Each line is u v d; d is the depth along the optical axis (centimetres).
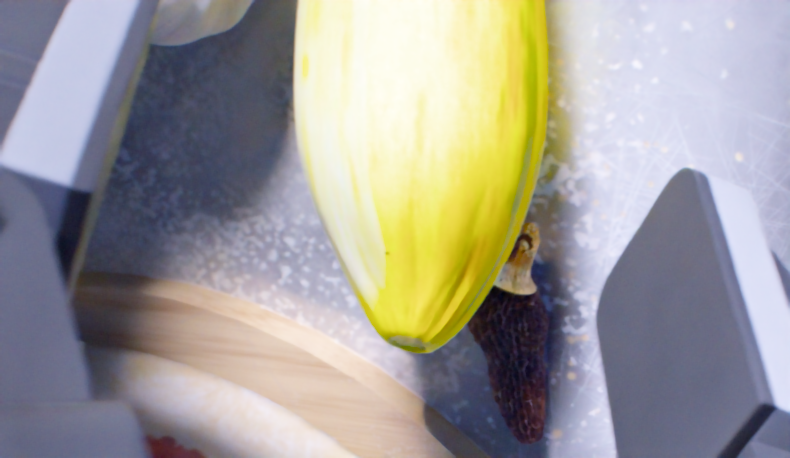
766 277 11.5
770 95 29.9
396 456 37.1
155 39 28.6
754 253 11.7
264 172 34.4
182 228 36.1
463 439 37.3
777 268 12.6
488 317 32.3
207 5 28.0
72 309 37.2
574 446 36.8
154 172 35.2
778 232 31.7
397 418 36.4
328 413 36.9
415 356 36.5
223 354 36.7
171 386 36.6
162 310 36.4
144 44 9.6
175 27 28.2
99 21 9.3
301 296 36.3
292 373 36.4
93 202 8.7
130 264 37.1
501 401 34.7
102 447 5.9
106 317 37.0
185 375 36.6
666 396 11.6
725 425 10.4
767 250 11.8
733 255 11.4
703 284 11.5
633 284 12.9
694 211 12.0
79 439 5.8
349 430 37.0
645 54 30.1
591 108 31.1
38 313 6.9
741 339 10.6
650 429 11.7
